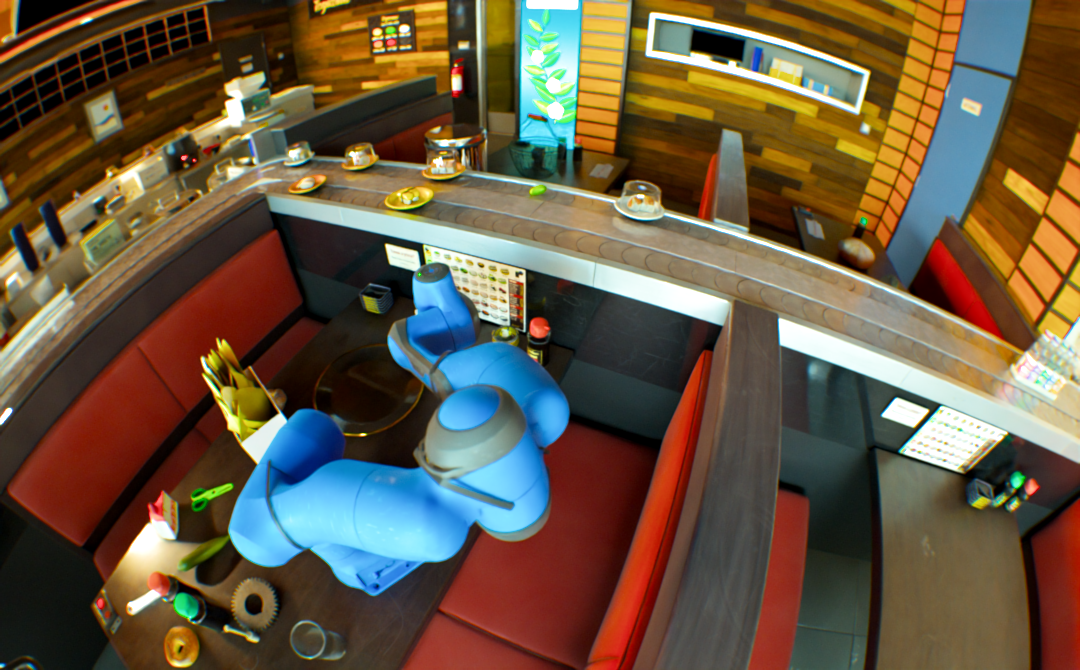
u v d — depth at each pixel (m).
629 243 1.047
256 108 2.971
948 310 1.516
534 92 3.647
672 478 0.734
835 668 0.993
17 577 0.455
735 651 0.368
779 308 0.874
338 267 1.441
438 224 1.091
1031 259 0.949
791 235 3.364
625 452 1.273
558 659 0.822
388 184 1.313
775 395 0.660
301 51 5.144
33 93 1.597
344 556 0.609
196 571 0.641
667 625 0.425
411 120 2.325
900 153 2.360
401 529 0.382
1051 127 0.698
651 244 1.038
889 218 2.618
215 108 4.374
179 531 0.699
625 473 1.218
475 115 5.023
